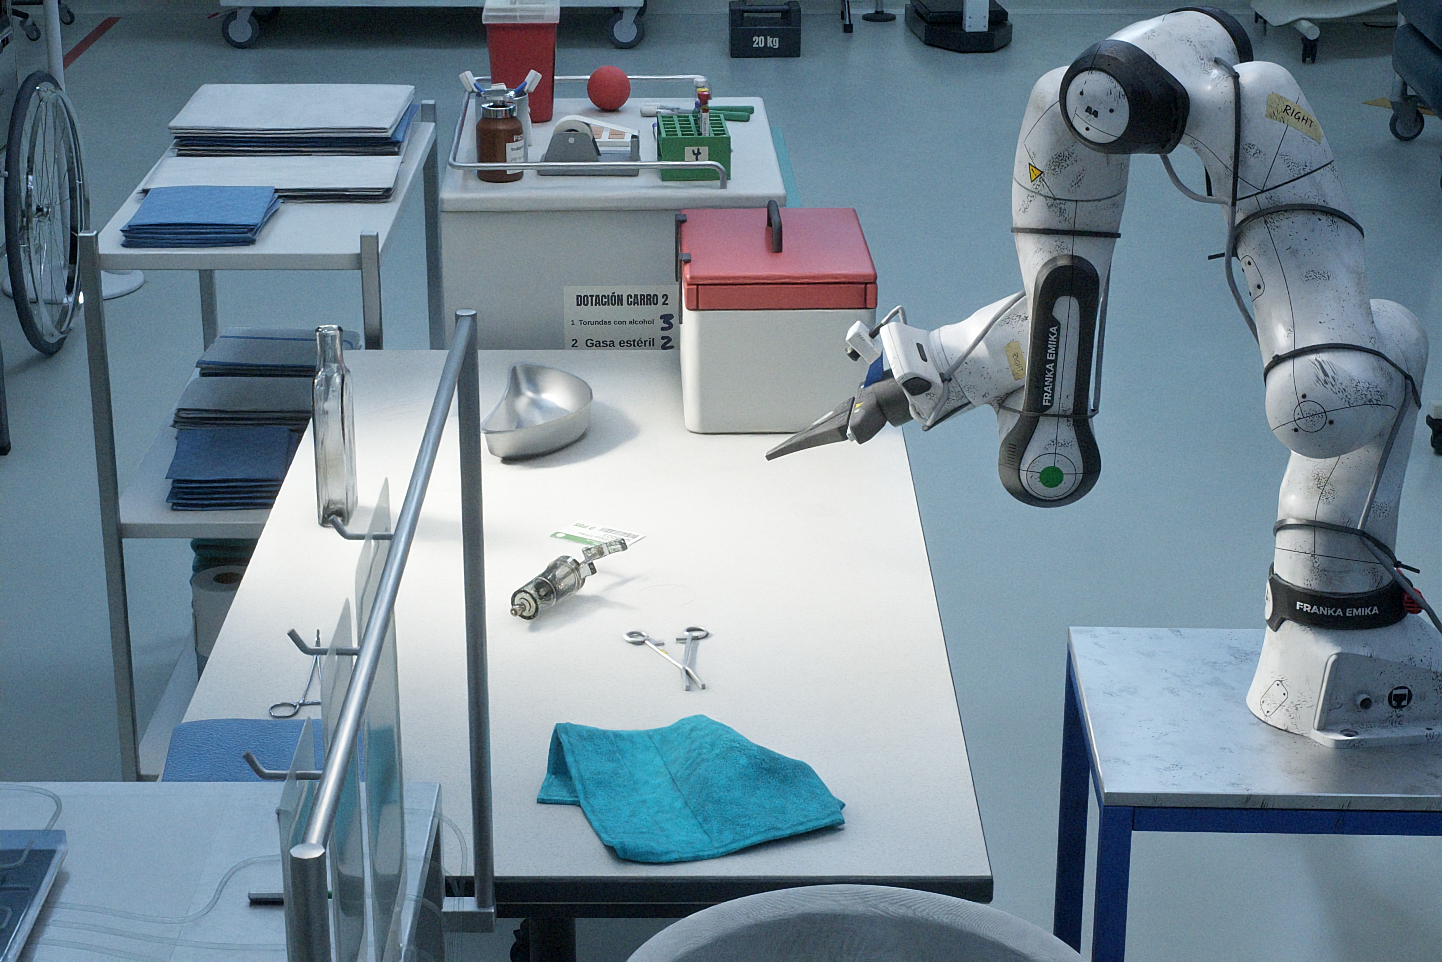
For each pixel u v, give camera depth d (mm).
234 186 3716
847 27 9398
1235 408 5618
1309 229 2447
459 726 2436
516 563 2801
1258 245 2467
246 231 3534
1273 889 3705
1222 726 2593
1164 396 5691
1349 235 2462
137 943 1896
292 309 6277
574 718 2451
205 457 3723
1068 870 2887
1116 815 2475
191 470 3678
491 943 3567
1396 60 7600
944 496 5131
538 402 3282
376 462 3087
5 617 4583
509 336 3529
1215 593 4687
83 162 6109
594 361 3440
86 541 4910
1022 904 3665
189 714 2459
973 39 9054
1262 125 2439
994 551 4869
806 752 2387
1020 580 4741
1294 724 2578
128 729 3715
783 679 2531
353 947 1537
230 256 3509
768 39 8979
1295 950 3552
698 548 2840
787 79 8677
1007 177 7467
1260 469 5273
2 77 5663
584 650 2593
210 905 1947
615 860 2200
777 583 2751
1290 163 2440
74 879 1982
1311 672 2558
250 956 1880
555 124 3824
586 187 3486
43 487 5172
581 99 3978
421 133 4143
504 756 2379
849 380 3160
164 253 3508
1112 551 4870
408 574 2772
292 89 4130
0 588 4702
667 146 3501
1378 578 2542
